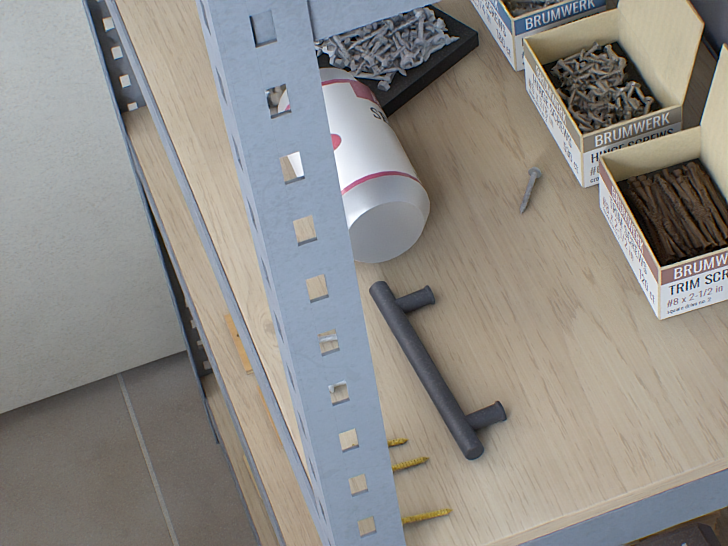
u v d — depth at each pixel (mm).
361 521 1051
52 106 1993
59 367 2282
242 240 1195
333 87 1179
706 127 1141
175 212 1816
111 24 1943
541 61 1235
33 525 2242
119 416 2331
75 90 1988
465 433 1066
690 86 1235
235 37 718
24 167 2040
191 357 2159
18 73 1948
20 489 2278
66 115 2008
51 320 2220
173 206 1822
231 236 1198
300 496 1591
